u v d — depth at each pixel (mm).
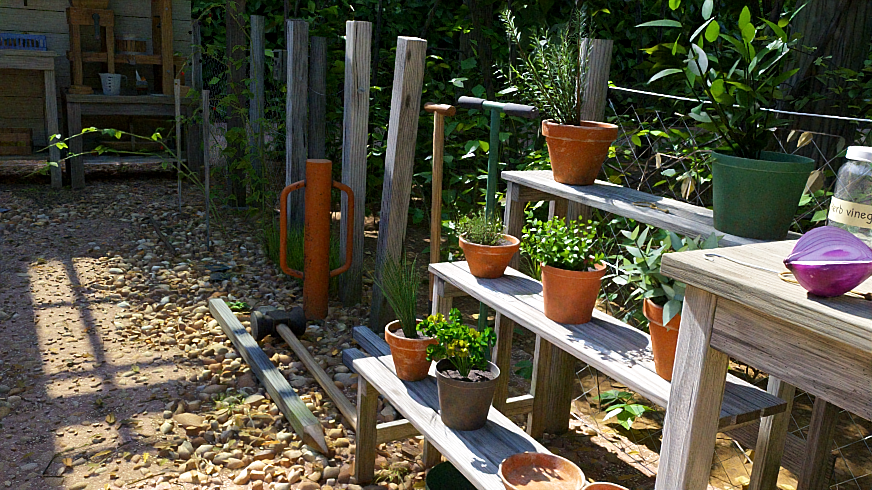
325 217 2786
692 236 1338
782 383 1209
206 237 3973
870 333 682
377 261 2768
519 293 1636
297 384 2367
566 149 1674
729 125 1278
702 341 877
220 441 2015
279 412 2172
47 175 5328
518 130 5355
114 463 1851
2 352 2410
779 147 2814
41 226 4022
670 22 1231
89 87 4885
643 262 1230
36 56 4678
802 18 2705
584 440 2109
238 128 4216
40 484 1747
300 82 3476
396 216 2668
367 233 4219
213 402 2179
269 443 1962
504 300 1583
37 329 2633
